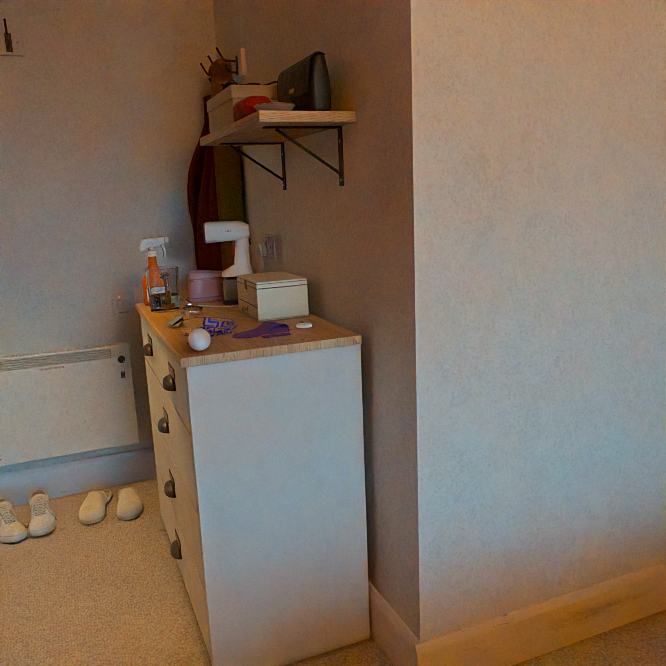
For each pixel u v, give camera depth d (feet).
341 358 5.285
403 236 4.624
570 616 5.652
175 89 8.711
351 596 5.736
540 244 4.901
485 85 4.486
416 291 4.568
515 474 5.208
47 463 8.940
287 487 5.307
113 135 8.523
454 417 4.883
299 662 5.630
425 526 4.961
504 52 4.496
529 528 5.368
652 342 5.524
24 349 8.574
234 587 5.286
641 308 5.407
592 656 5.555
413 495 4.953
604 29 4.776
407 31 4.254
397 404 5.023
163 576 7.006
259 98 5.251
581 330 5.203
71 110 8.286
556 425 5.281
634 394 5.552
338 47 5.251
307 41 5.834
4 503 8.180
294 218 6.706
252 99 5.238
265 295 6.007
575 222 4.989
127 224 8.784
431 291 4.614
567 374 5.229
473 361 4.858
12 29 7.841
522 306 4.940
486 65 4.462
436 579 5.093
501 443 5.098
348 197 5.412
